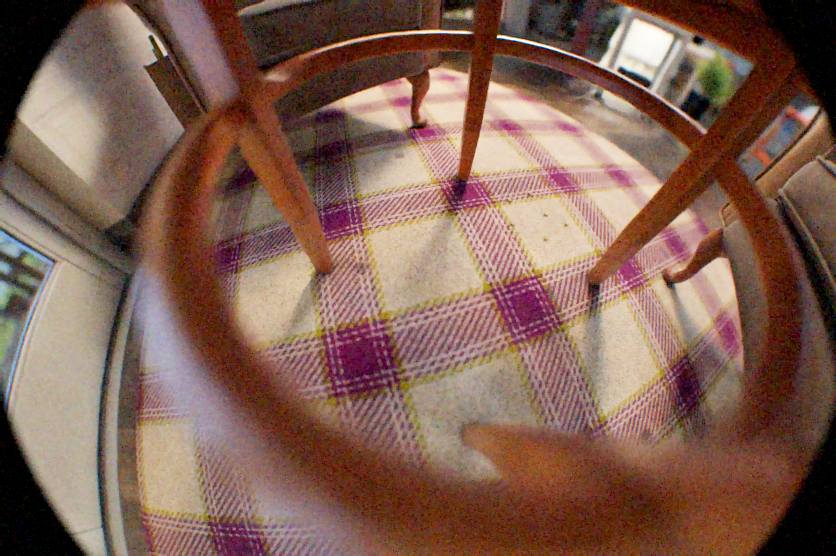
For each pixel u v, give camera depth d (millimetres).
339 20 277
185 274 57
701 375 323
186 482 239
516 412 333
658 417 298
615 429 301
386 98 871
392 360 378
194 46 94
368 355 381
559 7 2588
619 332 388
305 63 200
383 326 405
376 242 489
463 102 848
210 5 75
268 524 230
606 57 1568
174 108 255
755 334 141
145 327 387
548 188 581
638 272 456
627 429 297
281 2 205
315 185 584
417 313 417
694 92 1219
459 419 332
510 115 801
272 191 252
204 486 243
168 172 85
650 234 271
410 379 363
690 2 83
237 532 212
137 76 332
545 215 526
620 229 520
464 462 298
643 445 59
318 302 426
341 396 347
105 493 171
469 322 408
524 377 360
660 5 111
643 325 392
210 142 116
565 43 2903
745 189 110
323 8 244
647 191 617
